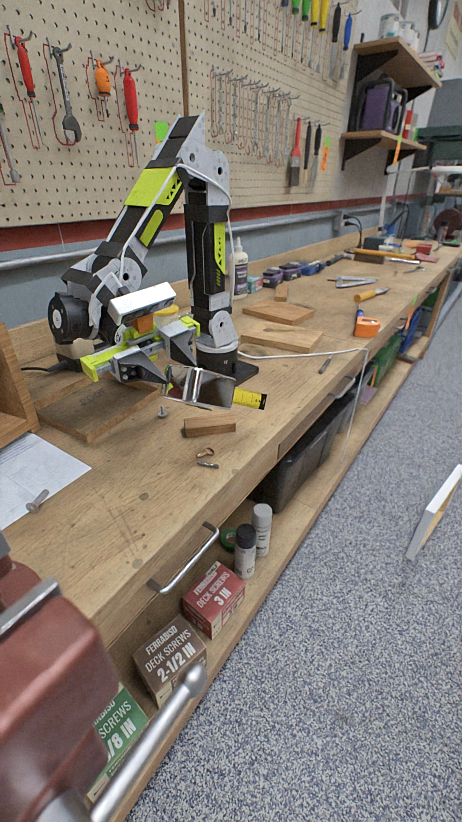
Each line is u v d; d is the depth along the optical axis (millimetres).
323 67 1497
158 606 1067
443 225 3182
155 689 814
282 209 1635
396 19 1613
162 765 920
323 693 1052
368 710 1018
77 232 895
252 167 1330
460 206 3718
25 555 427
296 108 1435
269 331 1019
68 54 736
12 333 824
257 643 1165
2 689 164
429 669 1105
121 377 483
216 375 470
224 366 769
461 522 1585
